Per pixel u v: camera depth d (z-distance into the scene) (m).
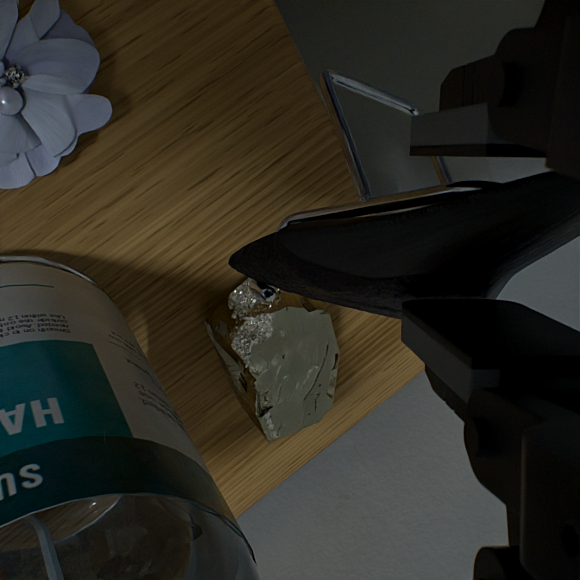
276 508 0.317
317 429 0.295
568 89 0.055
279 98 0.223
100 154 0.206
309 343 0.227
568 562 0.056
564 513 0.056
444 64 0.540
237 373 0.239
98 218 0.214
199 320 0.246
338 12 0.715
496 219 0.108
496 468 0.082
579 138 0.054
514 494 0.077
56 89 0.177
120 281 0.226
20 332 0.161
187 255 0.233
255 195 0.235
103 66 0.196
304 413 0.239
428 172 0.449
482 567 0.086
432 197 0.123
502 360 0.092
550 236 0.108
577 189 0.099
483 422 0.084
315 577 0.285
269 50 0.215
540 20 0.081
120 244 0.221
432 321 0.112
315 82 0.620
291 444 0.292
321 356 0.231
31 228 0.206
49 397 0.140
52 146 0.182
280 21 0.213
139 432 0.139
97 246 0.218
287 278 0.136
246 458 0.284
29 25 0.169
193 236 0.231
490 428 0.083
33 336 0.161
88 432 0.132
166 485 0.126
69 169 0.204
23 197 0.202
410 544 0.277
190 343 0.248
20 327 0.163
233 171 0.227
